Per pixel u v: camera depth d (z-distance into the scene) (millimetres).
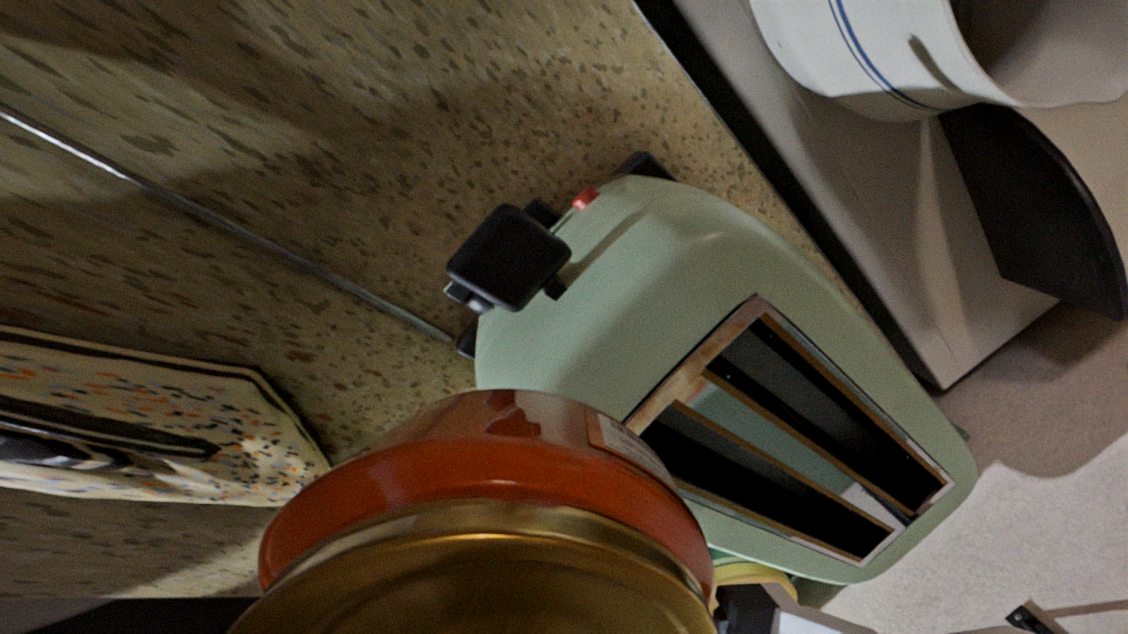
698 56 203
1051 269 363
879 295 375
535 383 141
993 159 289
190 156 140
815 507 368
